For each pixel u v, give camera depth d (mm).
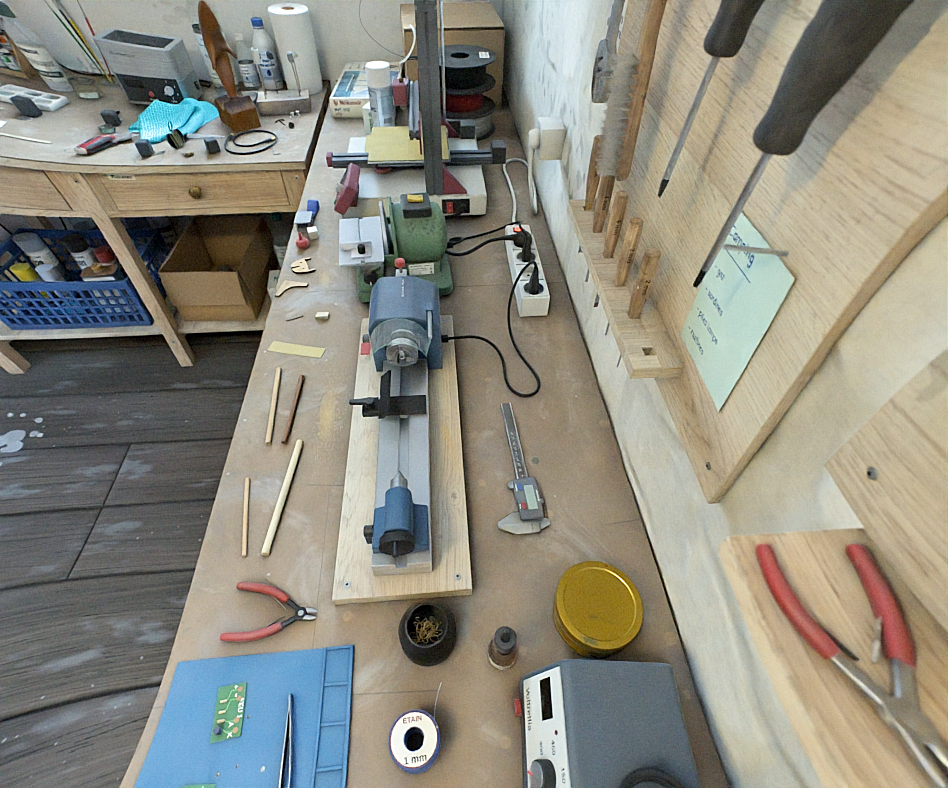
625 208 618
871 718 264
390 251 1008
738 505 481
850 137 316
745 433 436
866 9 257
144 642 1351
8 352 1924
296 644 606
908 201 282
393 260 982
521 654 600
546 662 595
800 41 279
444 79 1284
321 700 564
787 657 278
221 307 1885
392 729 523
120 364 2017
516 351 928
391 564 621
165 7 1692
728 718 521
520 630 618
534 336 961
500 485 748
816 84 276
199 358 2041
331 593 645
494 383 881
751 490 459
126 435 1791
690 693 574
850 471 324
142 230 1978
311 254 1131
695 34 486
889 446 296
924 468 278
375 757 534
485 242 1075
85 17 1658
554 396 863
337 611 631
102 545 1526
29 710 1280
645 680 503
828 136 331
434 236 977
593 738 466
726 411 464
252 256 1881
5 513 1602
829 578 306
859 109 312
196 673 583
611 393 843
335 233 1187
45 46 1778
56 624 1388
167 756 537
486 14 1590
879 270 301
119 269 1865
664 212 569
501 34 1525
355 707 564
